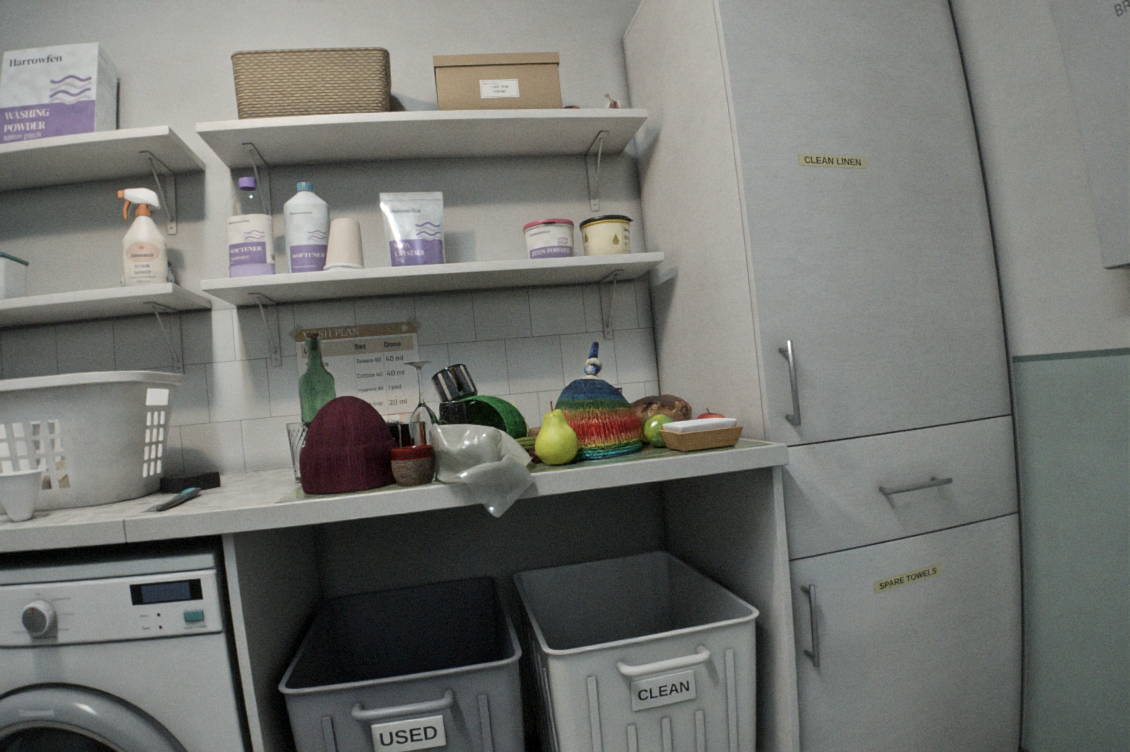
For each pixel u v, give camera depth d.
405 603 1.481
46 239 1.436
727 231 1.240
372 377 1.566
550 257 1.490
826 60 1.211
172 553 0.937
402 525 1.575
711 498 1.377
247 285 1.296
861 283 1.203
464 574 1.598
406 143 1.504
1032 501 1.237
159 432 1.204
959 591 1.224
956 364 1.240
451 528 1.597
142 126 1.489
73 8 1.458
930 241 1.239
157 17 1.502
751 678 1.120
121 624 0.886
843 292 1.195
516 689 1.046
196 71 1.518
